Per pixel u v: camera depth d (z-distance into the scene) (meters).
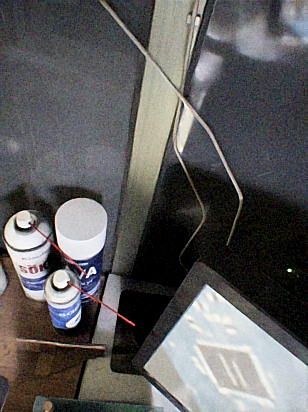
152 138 0.380
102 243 0.476
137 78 0.322
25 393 0.553
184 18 0.272
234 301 0.307
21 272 0.532
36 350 0.585
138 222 0.528
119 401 0.570
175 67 0.307
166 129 0.366
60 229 0.434
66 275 0.454
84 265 0.493
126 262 0.649
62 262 0.513
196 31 0.279
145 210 0.498
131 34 0.272
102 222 0.450
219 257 0.315
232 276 0.305
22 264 0.503
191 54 0.296
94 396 0.568
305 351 0.284
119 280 0.687
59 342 0.551
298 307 0.301
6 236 0.470
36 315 0.624
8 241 0.468
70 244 0.439
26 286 0.582
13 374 0.566
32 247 0.470
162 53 0.298
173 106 0.341
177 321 0.393
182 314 0.377
